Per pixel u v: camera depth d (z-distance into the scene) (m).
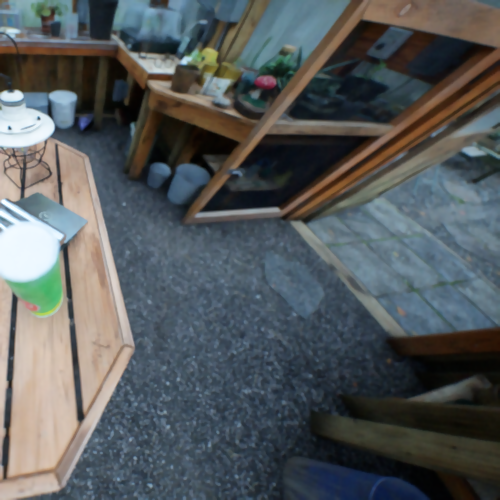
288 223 1.563
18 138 0.380
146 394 0.879
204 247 1.368
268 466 0.758
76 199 0.477
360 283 1.268
